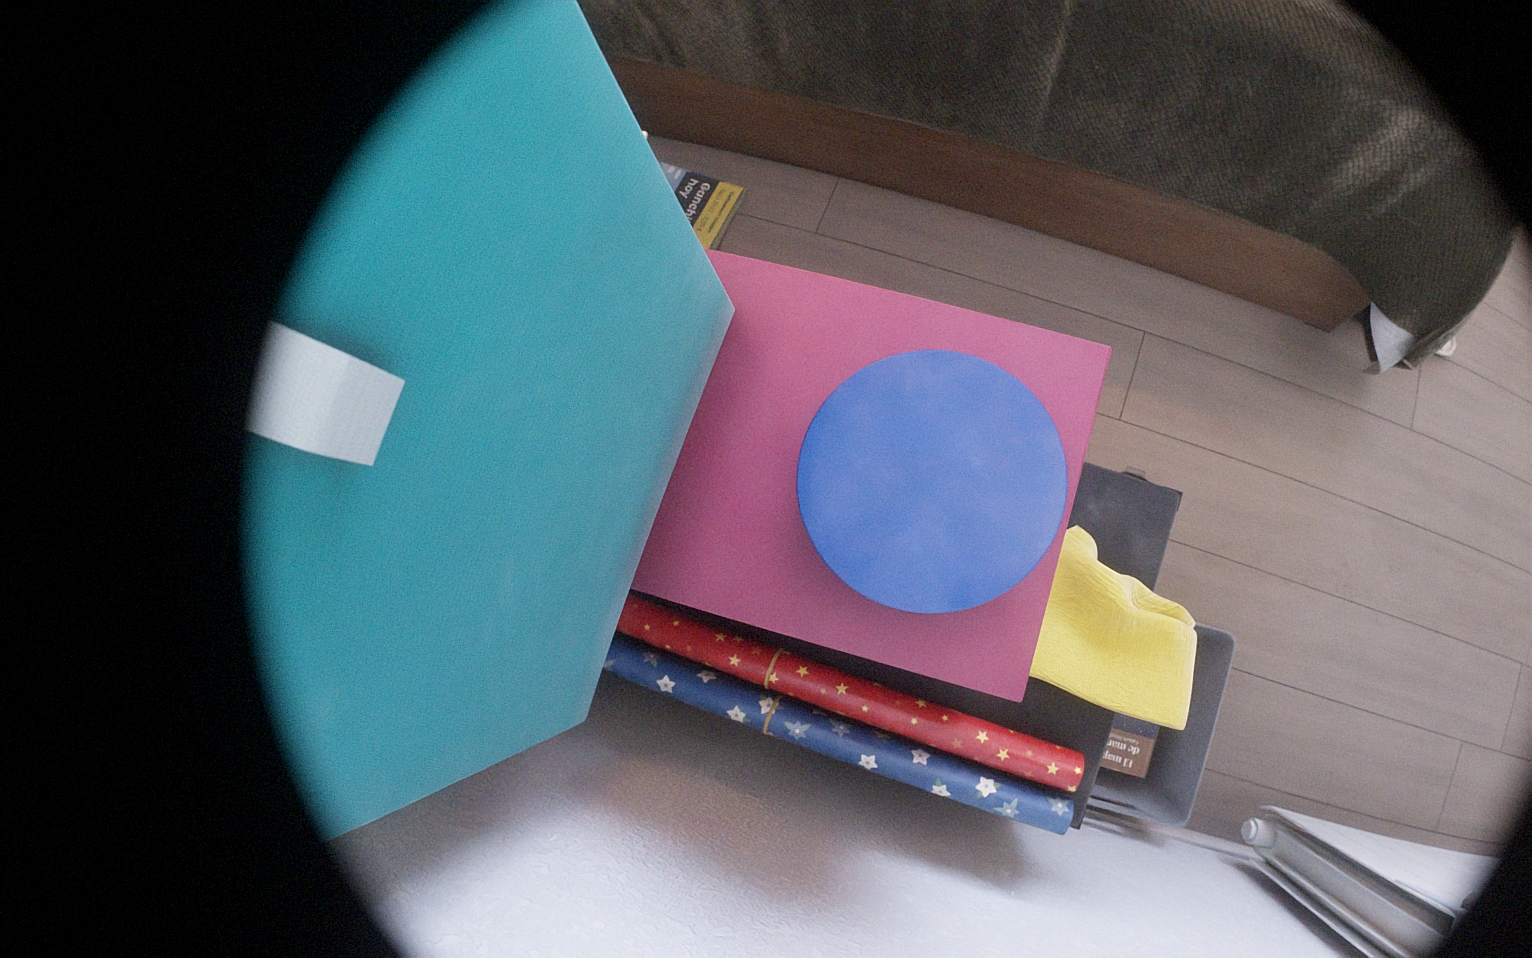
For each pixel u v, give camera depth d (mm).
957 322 434
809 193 1189
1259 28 593
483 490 230
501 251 196
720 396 431
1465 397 1102
